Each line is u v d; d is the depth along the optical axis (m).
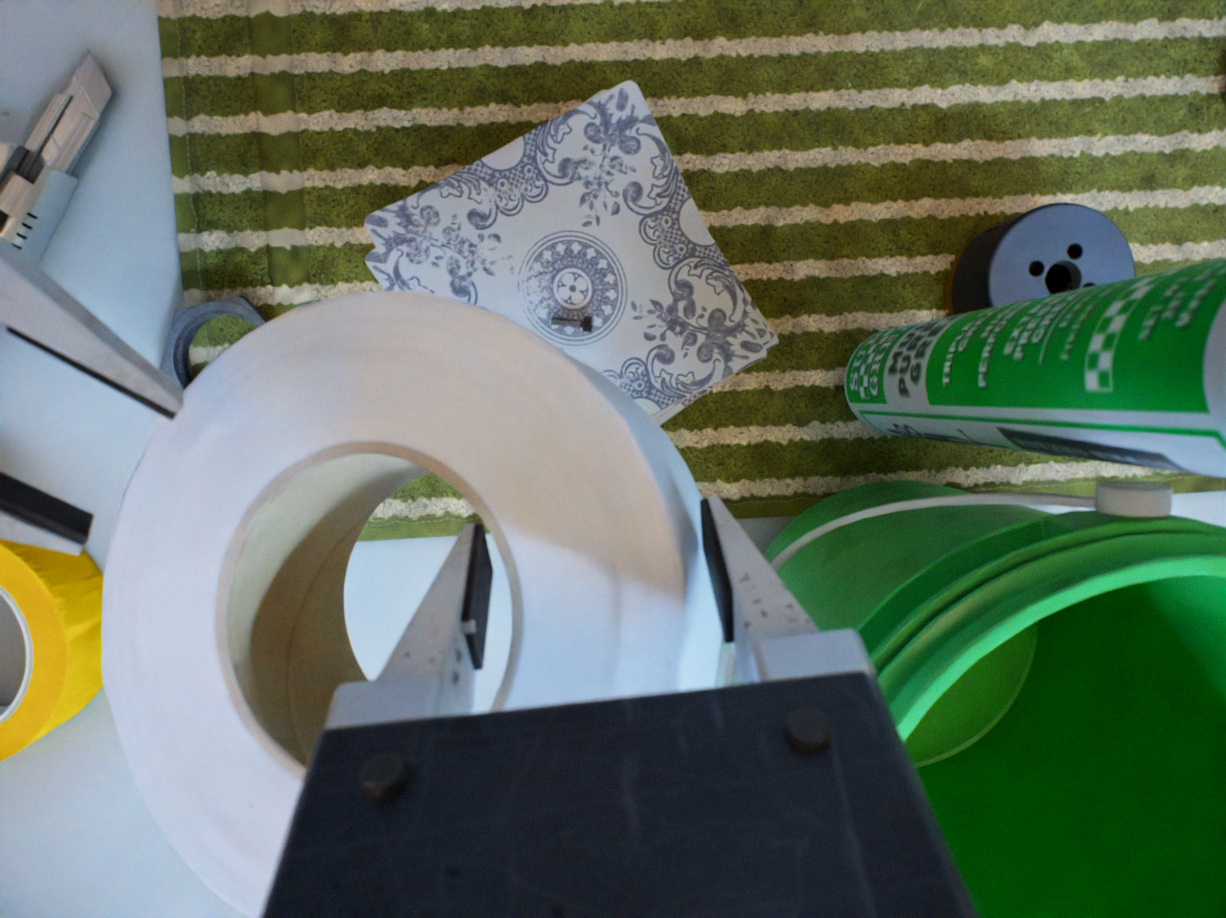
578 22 0.367
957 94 0.375
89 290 0.374
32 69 0.365
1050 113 0.378
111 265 0.373
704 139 0.373
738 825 0.100
